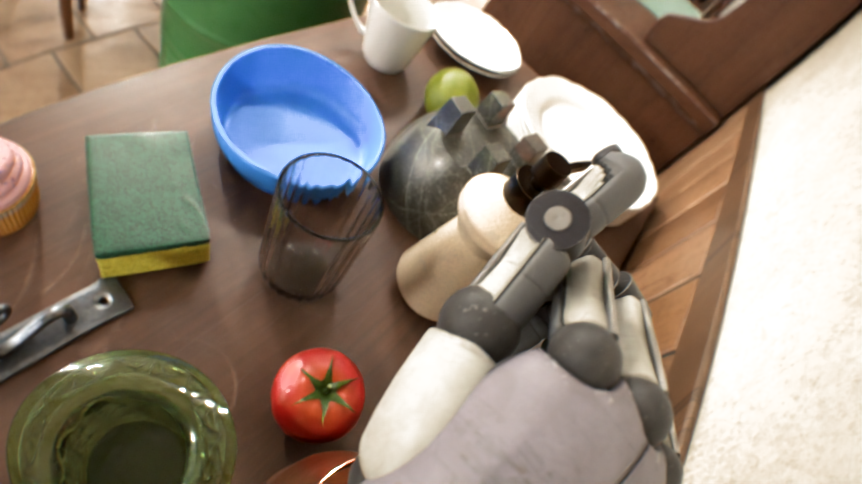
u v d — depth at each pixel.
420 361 0.091
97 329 0.261
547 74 0.888
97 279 0.275
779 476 0.158
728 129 0.678
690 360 0.266
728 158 0.553
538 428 0.076
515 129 0.515
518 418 0.077
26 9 1.227
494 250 0.279
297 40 0.475
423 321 0.370
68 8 1.165
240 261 0.326
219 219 0.335
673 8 1.010
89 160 0.279
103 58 1.279
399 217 0.408
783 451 0.166
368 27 0.474
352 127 0.434
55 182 0.290
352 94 0.425
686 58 0.734
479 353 0.089
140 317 0.277
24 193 0.249
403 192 0.395
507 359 0.088
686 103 0.741
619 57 0.791
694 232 0.446
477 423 0.079
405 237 0.406
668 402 0.085
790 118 0.488
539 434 0.076
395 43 0.468
